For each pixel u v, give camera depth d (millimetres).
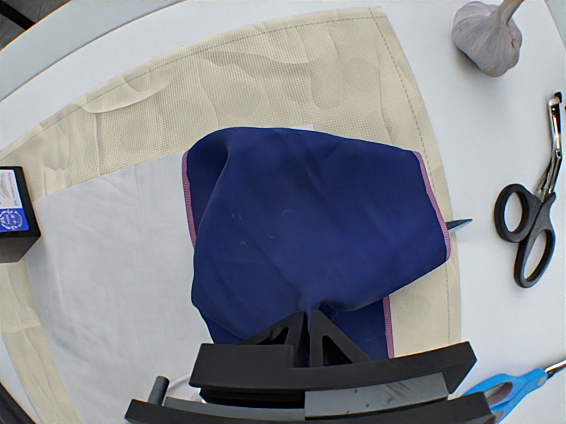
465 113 158
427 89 160
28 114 186
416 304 162
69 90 181
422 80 160
